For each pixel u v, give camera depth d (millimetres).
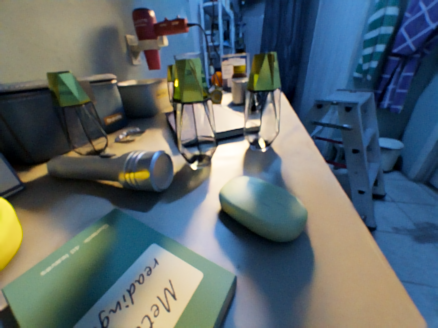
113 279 103
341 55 1598
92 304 92
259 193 146
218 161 241
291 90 3470
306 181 188
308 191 174
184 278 100
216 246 129
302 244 125
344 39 1562
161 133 362
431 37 1184
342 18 1632
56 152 291
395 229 1083
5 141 247
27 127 253
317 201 161
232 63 765
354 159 974
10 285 104
